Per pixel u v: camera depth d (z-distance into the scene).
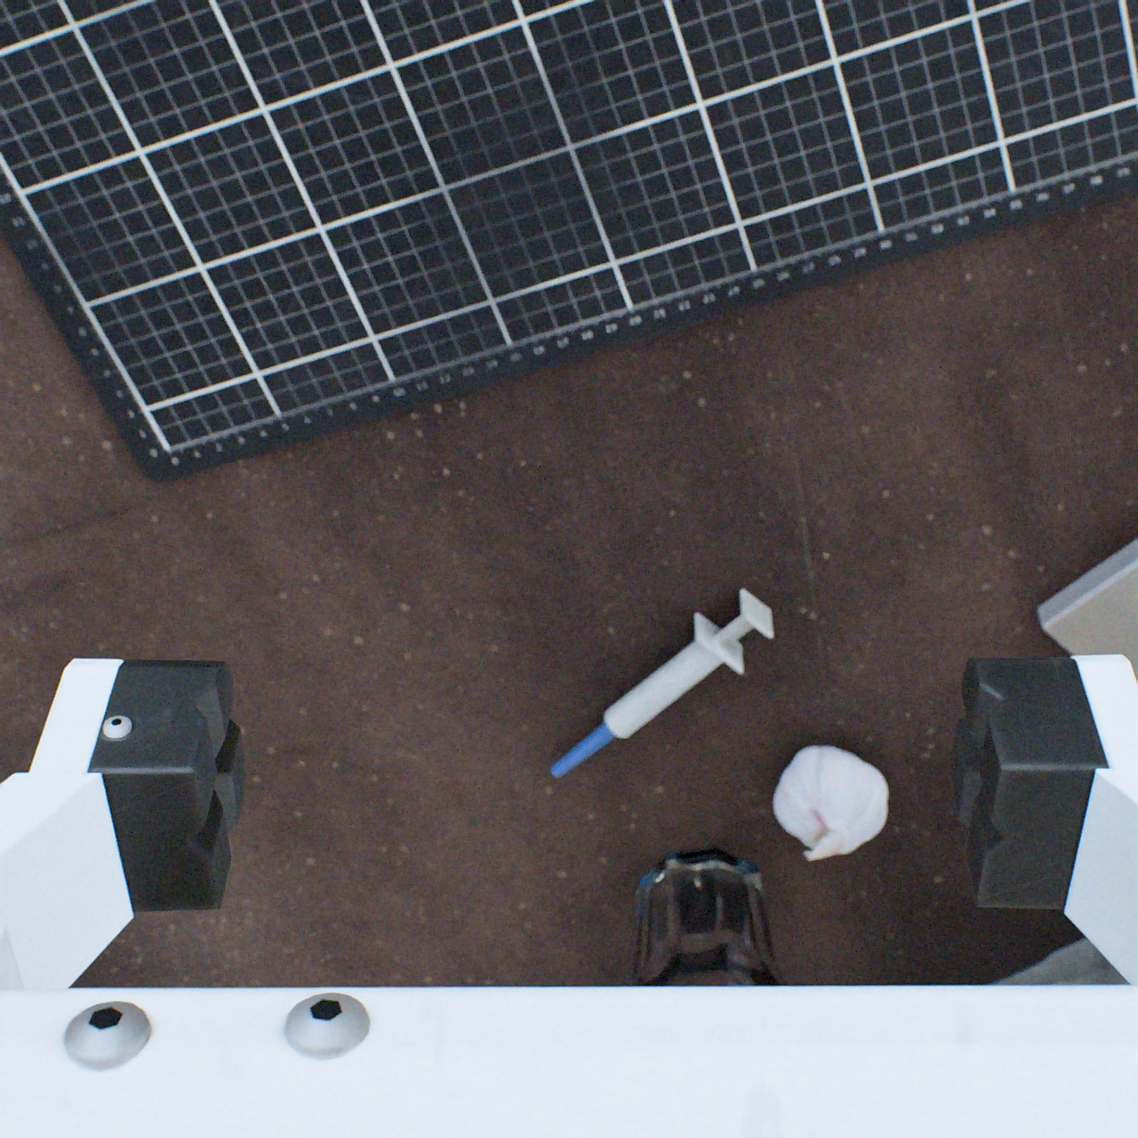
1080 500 0.781
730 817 0.895
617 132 0.678
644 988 0.133
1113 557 0.796
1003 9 0.649
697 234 0.703
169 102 0.671
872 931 0.945
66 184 0.690
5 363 0.741
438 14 0.651
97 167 0.686
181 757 0.163
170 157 0.684
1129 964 0.165
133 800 0.164
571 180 0.689
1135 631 0.805
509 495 0.780
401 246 0.706
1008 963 0.960
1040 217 0.698
